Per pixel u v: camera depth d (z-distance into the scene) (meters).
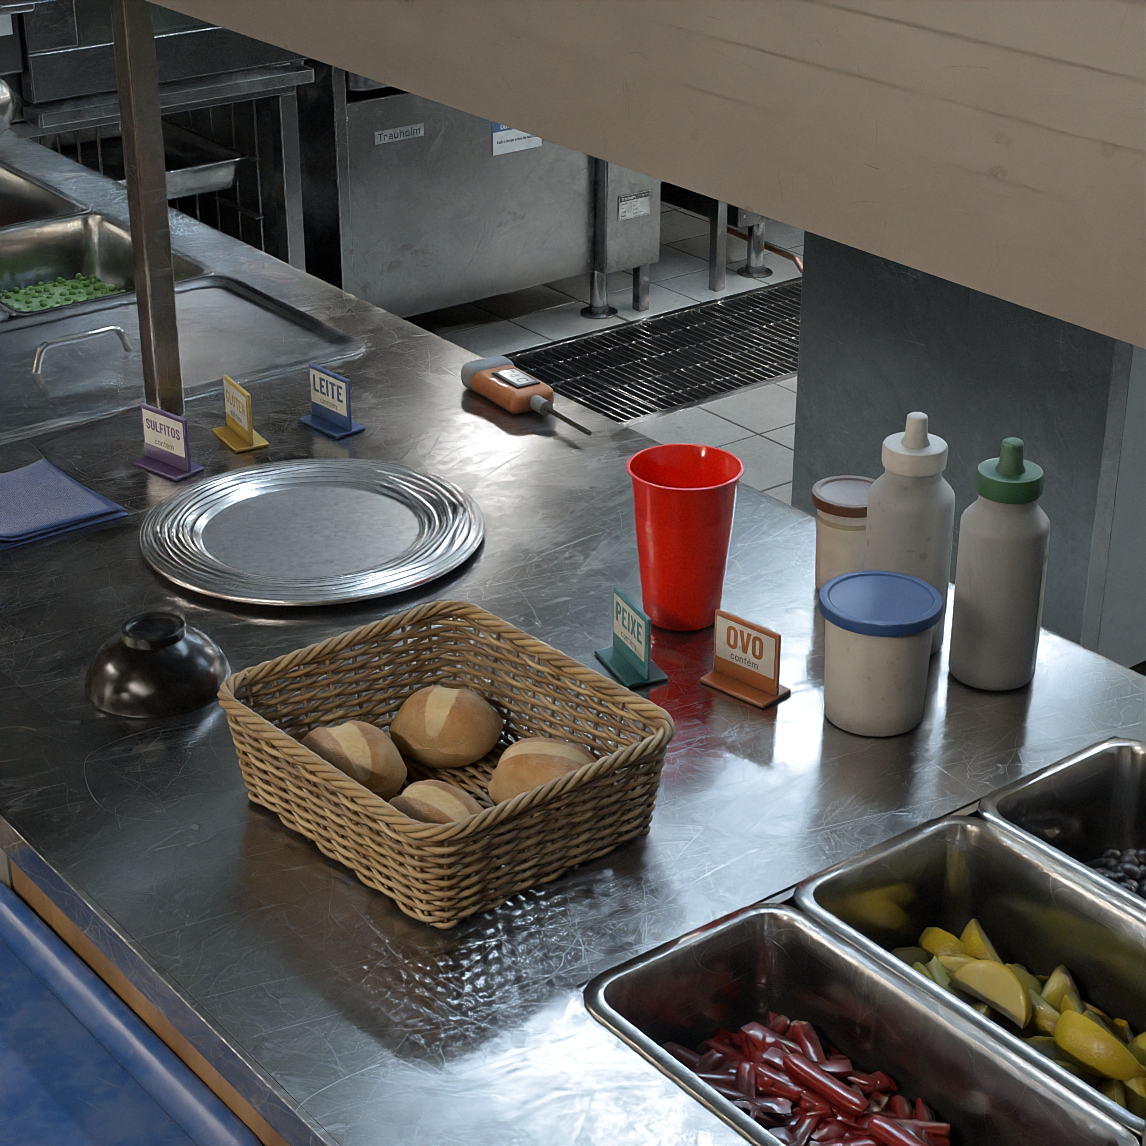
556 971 1.398
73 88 4.028
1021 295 0.764
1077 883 1.482
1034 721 1.683
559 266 4.949
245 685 1.569
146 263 2.150
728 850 1.524
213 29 4.159
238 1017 1.354
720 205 5.261
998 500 1.662
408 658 1.656
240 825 1.551
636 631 1.730
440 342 2.430
